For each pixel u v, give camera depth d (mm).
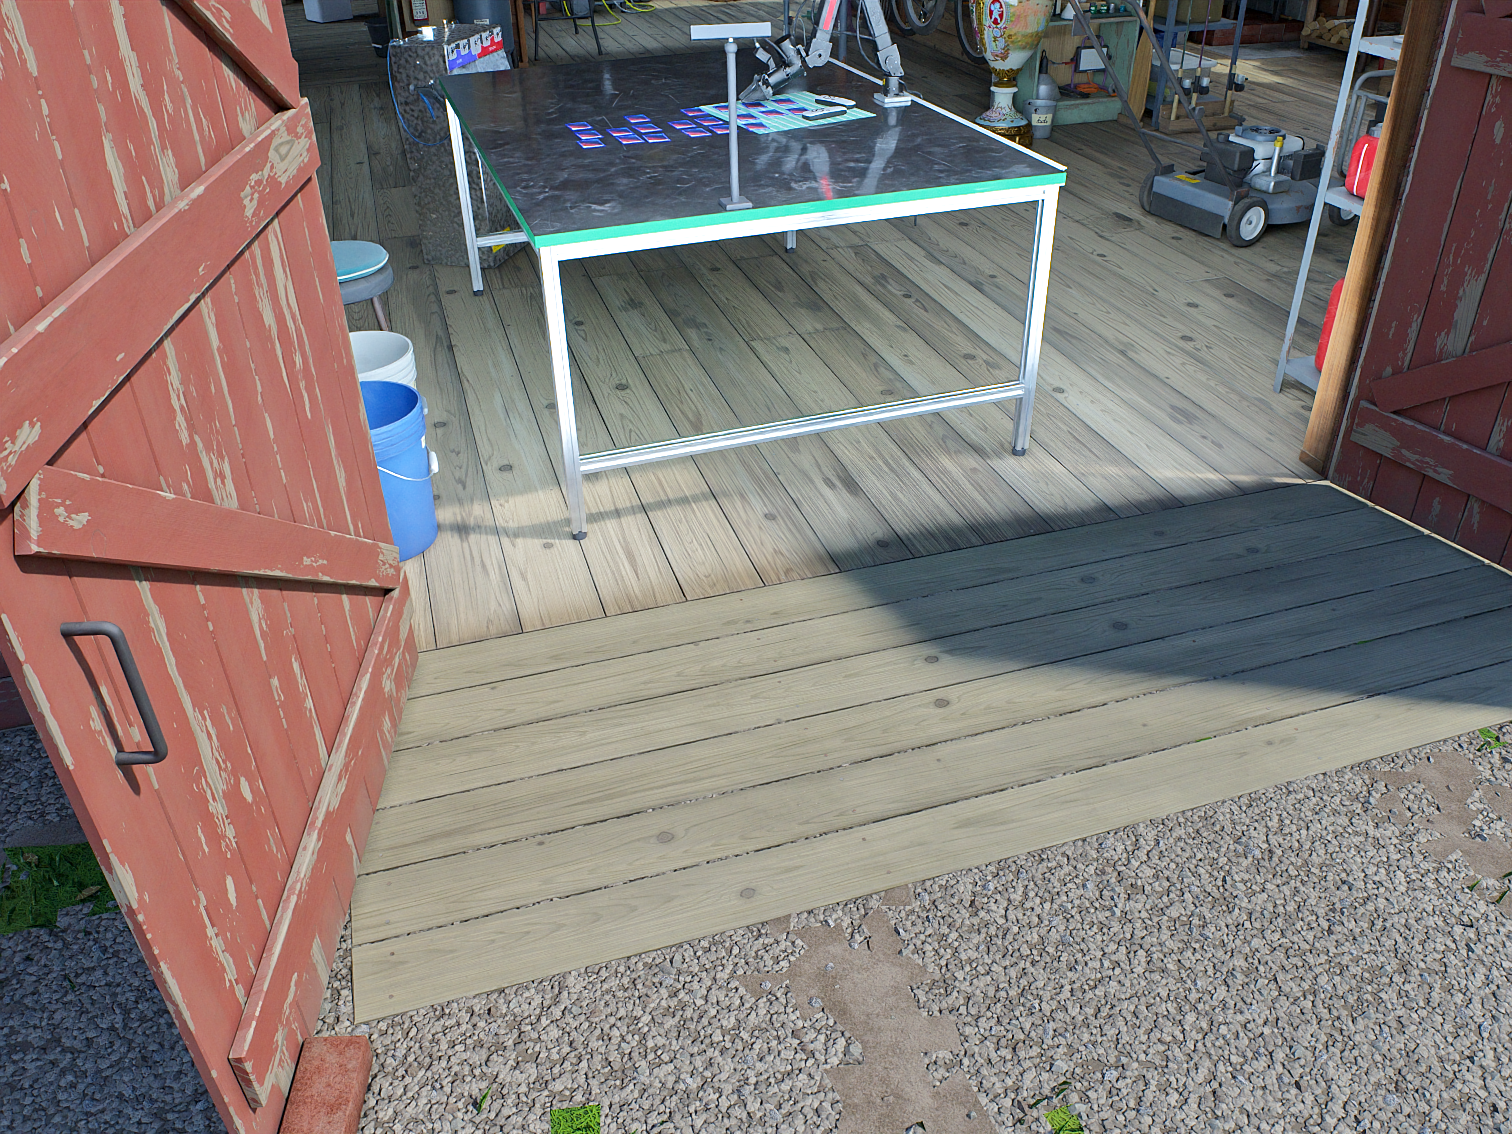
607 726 2394
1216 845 2098
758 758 2307
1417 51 2617
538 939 1954
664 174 2921
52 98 1161
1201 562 2842
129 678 1178
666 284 4488
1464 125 2537
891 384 3707
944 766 2278
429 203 4609
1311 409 3512
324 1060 1705
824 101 3492
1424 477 2882
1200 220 4791
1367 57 7522
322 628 1944
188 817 1406
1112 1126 1661
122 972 1913
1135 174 5620
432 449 3411
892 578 2814
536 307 4322
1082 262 4605
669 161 3021
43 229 1139
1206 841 2106
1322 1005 1812
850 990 1863
